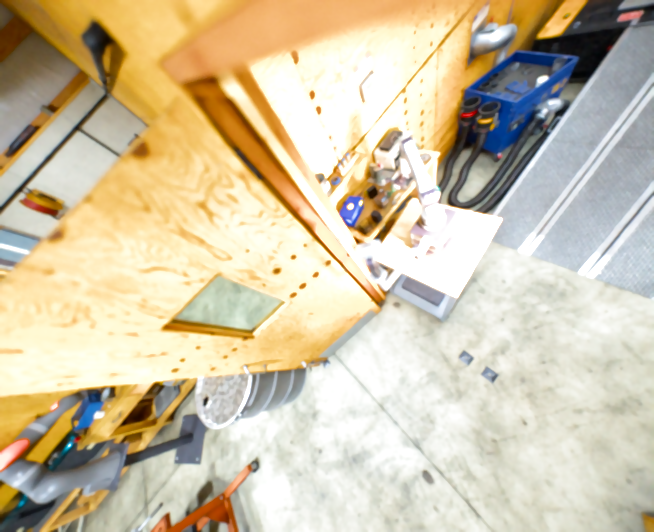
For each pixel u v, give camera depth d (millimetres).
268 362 1357
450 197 2197
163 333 706
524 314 1602
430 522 1380
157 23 264
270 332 1114
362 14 107
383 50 1197
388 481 1555
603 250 1514
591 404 1286
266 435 2104
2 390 531
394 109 1504
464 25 1553
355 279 1537
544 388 1400
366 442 1713
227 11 169
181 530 1524
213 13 180
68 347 555
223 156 470
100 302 526
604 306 1432
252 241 666
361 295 1513
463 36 1608
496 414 1449
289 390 1900
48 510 2274
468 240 1125
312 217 849
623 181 1539
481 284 1812
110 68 888
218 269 662
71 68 3063
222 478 2123
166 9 223
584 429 1260
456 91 1936
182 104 381
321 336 1601
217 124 484
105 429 2077
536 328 1539
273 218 654
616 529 1086
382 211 1476
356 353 2042
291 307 1068
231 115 492
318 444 1863
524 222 1811
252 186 551
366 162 1590
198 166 456
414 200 1383
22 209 3296
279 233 707
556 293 1570
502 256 1828
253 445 2121
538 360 1467
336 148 1327
